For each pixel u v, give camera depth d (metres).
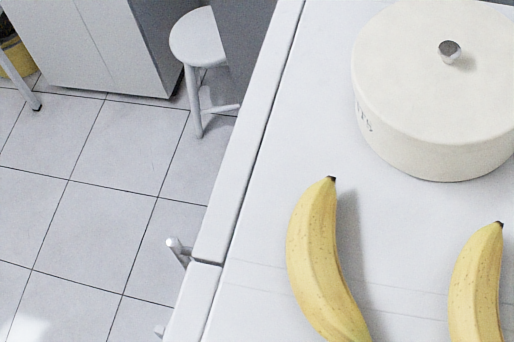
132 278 2.240
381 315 0.489
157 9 2.320
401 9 0.564
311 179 0.563
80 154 2.564
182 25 2.245
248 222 0.550
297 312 0.501
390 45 0.542
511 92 0.499
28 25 2.348
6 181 2.552
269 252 0.532
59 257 2.326
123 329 2.141
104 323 2.162
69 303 2.220
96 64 2.474
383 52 0.539
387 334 0.480
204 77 2.677
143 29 2.240
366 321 0.488
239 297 0.515
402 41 0.542
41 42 2.431
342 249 0.524
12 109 2.761
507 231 0.508
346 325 0.456
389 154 0.543
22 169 2.571
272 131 0.595
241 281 0.522
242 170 0.580
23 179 2.543
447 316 0.479
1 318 2.220
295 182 0.563
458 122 0.492
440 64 0.523
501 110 0.492
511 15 0.630
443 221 0.523
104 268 2.276
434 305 0.486
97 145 2.575
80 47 2.396
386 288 0.500
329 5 0.670
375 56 0.538
